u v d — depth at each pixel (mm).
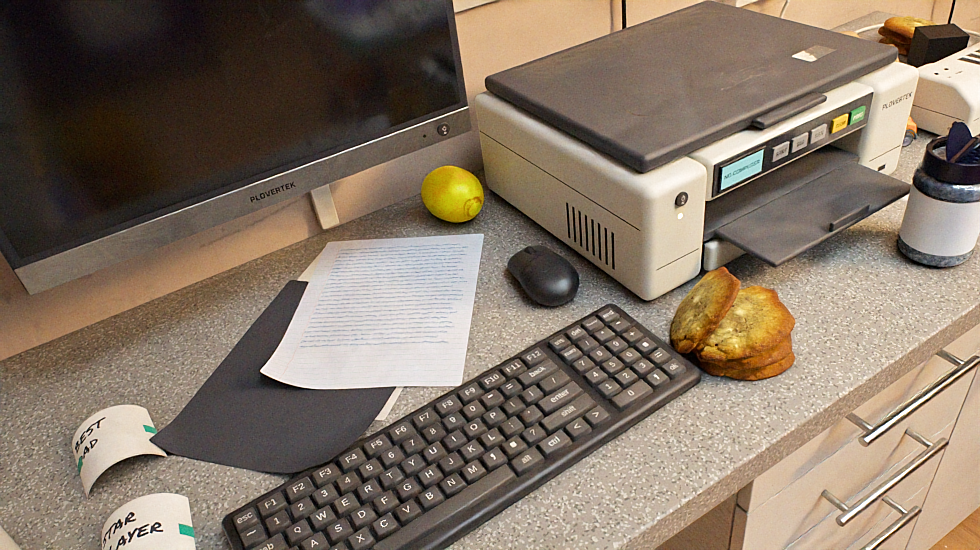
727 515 821
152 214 715
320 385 754
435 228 977
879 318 739
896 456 963
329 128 770
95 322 899
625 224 759
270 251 981
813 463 816
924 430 974
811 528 921
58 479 695
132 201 698
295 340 818
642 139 744
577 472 631
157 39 644
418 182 1055
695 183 732
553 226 901
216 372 791
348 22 727
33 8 586
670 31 985
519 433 653
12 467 715
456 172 948
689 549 939
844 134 839
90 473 676
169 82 666
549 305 808
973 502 1333
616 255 799
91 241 696
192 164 712
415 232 975
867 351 705
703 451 633
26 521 659
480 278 874
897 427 910
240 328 851
